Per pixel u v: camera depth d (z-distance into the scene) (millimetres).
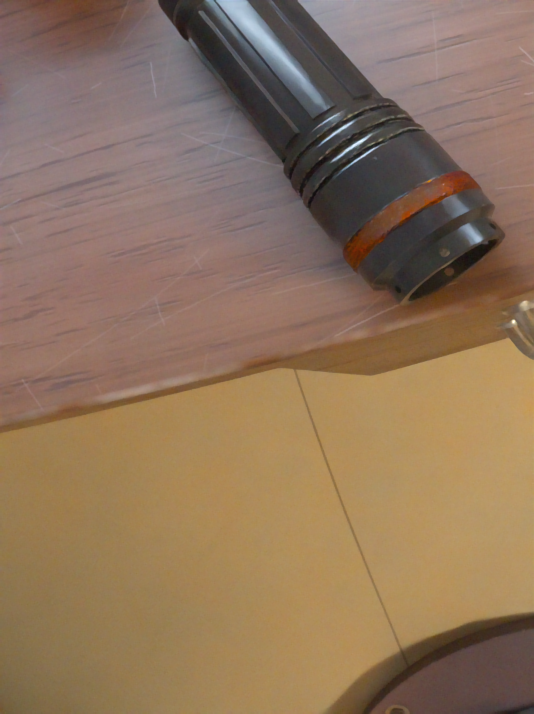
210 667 814
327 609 842
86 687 800
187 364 207
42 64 232
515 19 236
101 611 831
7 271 213
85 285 212
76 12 237
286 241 217
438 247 183
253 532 868
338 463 895
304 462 895
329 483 888
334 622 837
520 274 215
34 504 868
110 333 209
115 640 820
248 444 900
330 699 807
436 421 911
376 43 234
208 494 880
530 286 214
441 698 770
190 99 229
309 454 898
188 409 910
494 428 909
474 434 907
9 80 230
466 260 209
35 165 222
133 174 222
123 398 205
